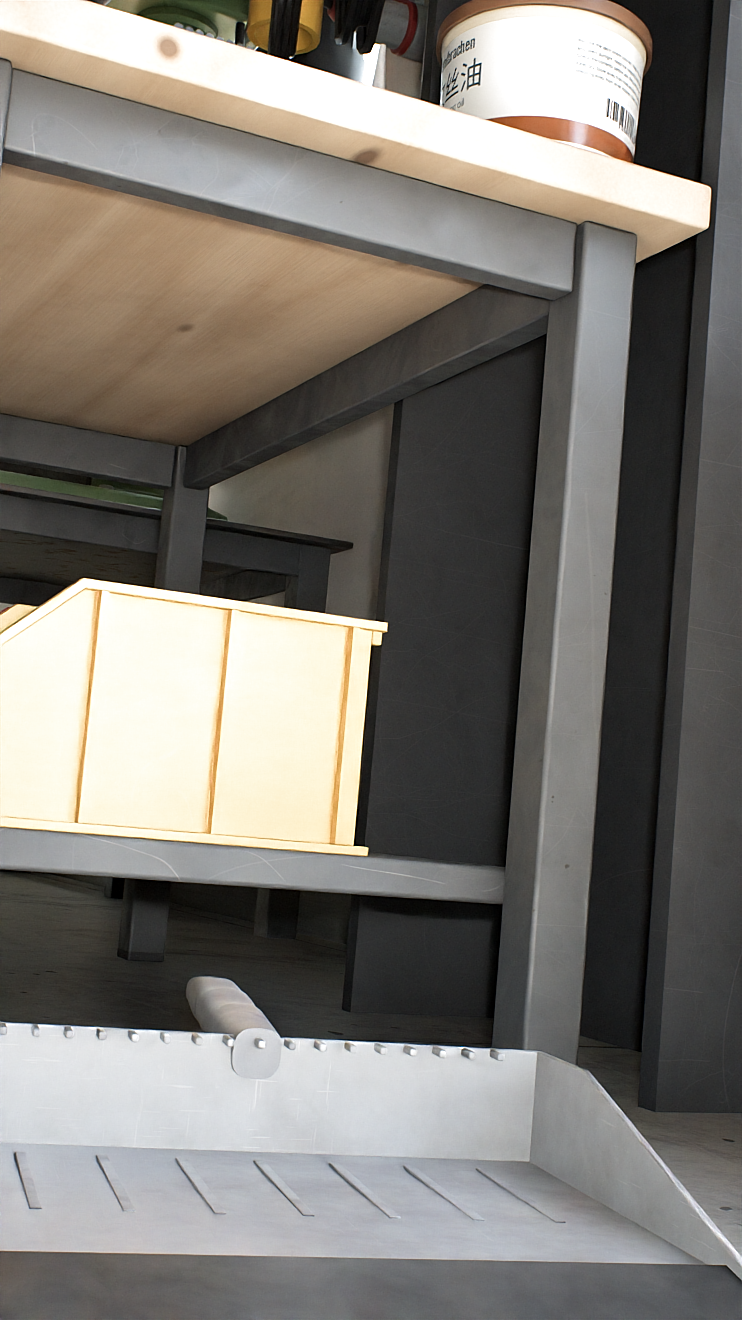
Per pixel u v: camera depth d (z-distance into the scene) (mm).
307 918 2042
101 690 814
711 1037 876
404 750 1237
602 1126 613
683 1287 492
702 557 891
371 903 1218
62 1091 631
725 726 891
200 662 836
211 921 2146
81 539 1855
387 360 1128
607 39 898
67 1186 558
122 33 755
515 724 1279
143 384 1317
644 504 1194
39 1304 429
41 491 1818
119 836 804
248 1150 648
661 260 1213
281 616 851
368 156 836
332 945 1895
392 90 2115
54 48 747
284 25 1292
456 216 866
